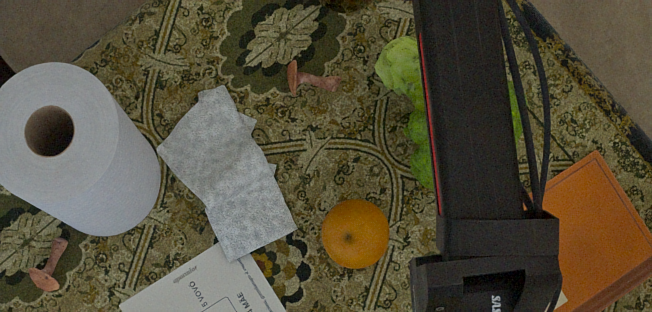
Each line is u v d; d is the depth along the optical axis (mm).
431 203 1075
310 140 1089
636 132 1087
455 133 637
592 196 1062
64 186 845
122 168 894
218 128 1076
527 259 620
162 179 1081
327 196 1077
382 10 1119
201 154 1067
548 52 1103
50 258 1046
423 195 1077
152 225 1071
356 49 1110
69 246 1067
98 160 850
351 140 1089
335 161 1085
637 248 1050
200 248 1066
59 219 977
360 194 1077
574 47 1904
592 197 1061
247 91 1101
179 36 1111
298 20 1117
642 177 1075
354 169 1083
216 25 1115
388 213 1073
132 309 1051
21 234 1069
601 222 1056
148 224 1071
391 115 1095
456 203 630
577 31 1911
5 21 1919
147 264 1063
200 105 1080
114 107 859
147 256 1064
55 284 1035
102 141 853
